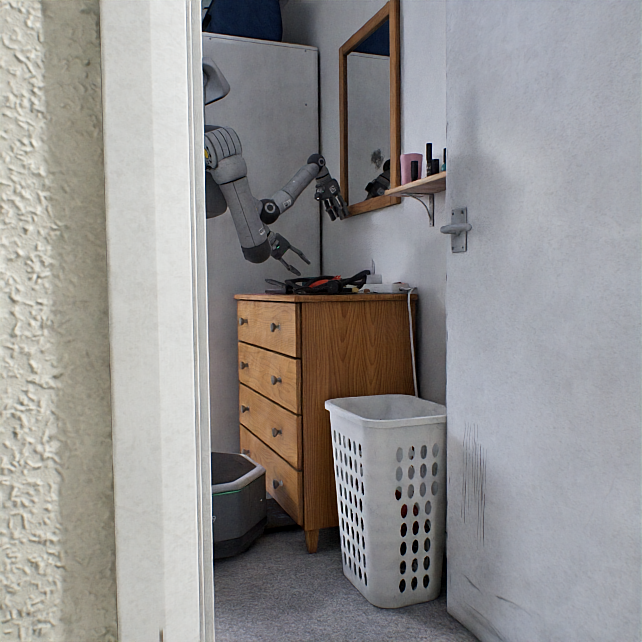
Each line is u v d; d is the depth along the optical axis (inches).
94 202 16.98
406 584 67.10
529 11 51.00
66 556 17.13
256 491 81.96
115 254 16.62
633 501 42.71
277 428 86.74
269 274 114.06
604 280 44.51
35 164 16.43
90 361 17.13
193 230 17.93
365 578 73.65
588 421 46.32
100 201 17.04
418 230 84.53
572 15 46.62
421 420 65.13
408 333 83.37
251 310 98.18
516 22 52.54
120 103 16.50
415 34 83.74
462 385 61.65
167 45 16.97
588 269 45.88
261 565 77.81
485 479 58.54
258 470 83.46
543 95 49.76
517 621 54.75
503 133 54.57
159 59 16.85
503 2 54.04
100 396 17.26
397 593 66.81
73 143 16.74
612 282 43.84
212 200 79.04
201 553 18.42
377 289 86.98
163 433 17.28
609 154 43.76
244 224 77.26
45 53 16.40
